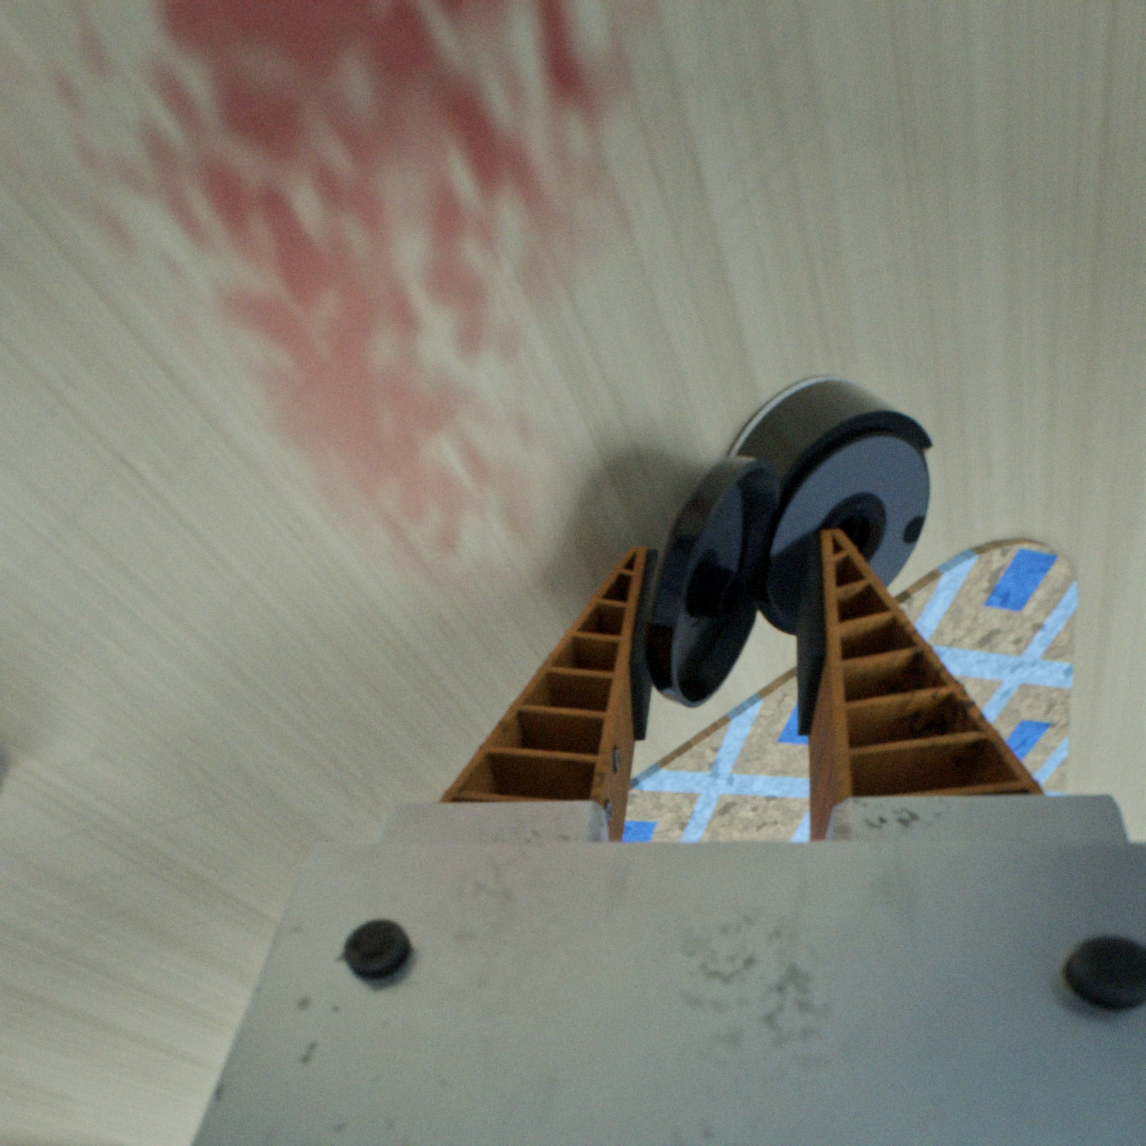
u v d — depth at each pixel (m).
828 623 0.102
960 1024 0.053
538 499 0.121
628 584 0.118
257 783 0.151
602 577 0.134
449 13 0.080
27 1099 0.215
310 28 0.079
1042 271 0.113
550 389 0.110
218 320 0.096
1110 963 0.051
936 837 0.074
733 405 0.117
